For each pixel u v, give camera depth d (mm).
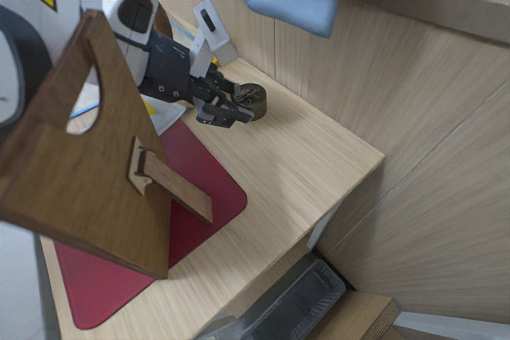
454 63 199
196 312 227
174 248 260
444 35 193
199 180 309
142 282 243
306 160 320
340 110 340
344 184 295
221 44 224
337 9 251
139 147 180
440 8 183
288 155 327
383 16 220
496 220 254
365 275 655
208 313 226
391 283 551
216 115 278
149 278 244
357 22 242
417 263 416
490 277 308
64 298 244
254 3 197
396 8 205
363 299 705
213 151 340
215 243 265
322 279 911
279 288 906
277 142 341
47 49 168
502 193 232
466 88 203
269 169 316
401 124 272
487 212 256
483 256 296
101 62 139
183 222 277
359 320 618
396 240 425
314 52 313
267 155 329
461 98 210
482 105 203
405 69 232
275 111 378
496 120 200
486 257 293
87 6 180
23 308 278
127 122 170
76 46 127
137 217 174
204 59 263
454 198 276
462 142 231
